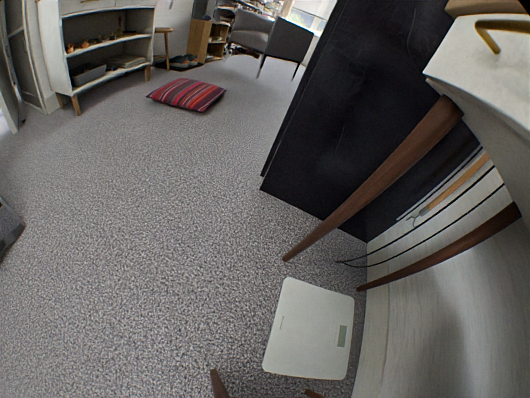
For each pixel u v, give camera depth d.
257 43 1.463
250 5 1.632
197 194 0.674
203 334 0.424
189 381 0.337
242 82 1.527
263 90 1.530
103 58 0.812
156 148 0.744
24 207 0.372
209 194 0.691
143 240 0.515
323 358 0.440
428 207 0.471
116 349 0.317
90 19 0.494
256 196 0.754
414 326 0.366
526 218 0.112
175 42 1.405
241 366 0.399
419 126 0.188
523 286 0.110
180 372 0.344
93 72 0.652
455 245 0.299
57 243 0.388
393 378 0.317
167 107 0.958
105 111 0.798
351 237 0.788
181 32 1.368
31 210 0.384
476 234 0.246
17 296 0.230
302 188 0.697
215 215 0.648
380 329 0.473
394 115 0.387
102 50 0.757
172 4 0.974
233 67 1.810
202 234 0.593
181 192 0.658
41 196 0.428
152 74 1.225
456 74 0.089
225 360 0.398
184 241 0.560
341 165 0.568
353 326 0.546
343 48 0.319
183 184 0.680
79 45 0.481
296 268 0.623
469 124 0.147
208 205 0.662
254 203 0.731
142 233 0.526
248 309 0.500
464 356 0.175
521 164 0.055
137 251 0.490
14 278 0.249
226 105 1.145
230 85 1.401
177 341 0.391
